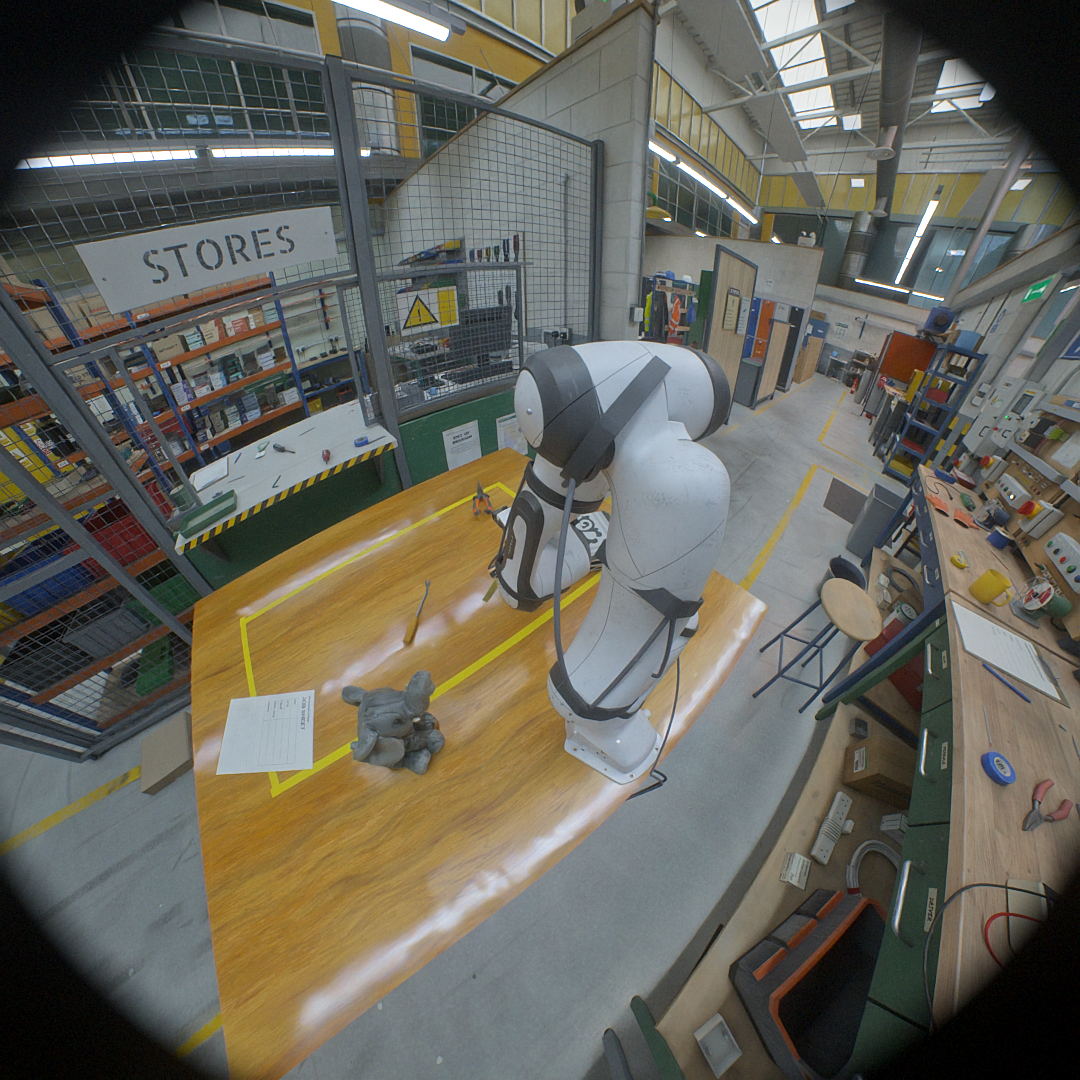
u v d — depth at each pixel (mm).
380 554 1070
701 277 2216
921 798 366
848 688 1072
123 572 765
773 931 491
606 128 1055
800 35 2583
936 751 404
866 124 4238
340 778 537
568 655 395
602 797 537
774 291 4731
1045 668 378
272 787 490
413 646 814
